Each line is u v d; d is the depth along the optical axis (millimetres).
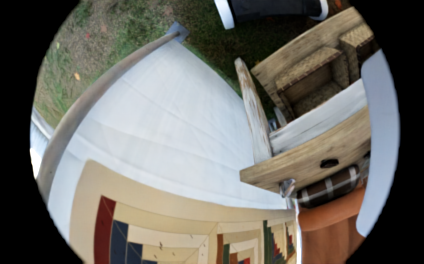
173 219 162
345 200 202
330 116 208
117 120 243
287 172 237
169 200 175
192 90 516
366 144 161
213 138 454
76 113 134
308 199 319
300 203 338
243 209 285
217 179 374
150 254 107
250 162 595
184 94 467
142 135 281
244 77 550
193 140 387
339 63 392
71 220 56
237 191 416
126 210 124
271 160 241
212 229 197
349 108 173
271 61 561
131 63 279
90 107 170
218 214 226
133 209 132
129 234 107
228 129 560
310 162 205
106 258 61
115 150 216
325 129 209
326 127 209
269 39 622
